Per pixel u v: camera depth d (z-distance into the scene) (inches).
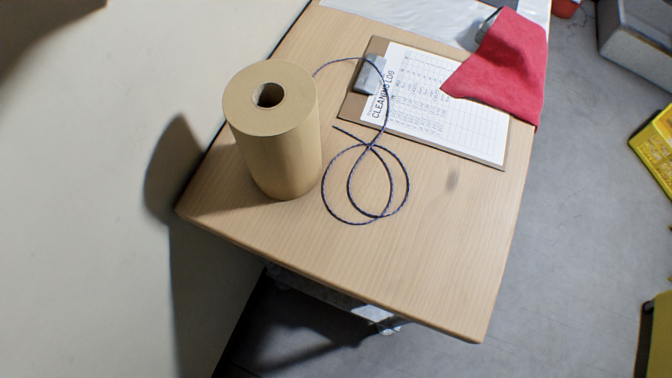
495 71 27.90
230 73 24.82
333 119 26.24
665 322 45.35
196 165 25.36
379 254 22.55
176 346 32.47
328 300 46.57
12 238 12.28
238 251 40.24
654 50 66.19
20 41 9.86
